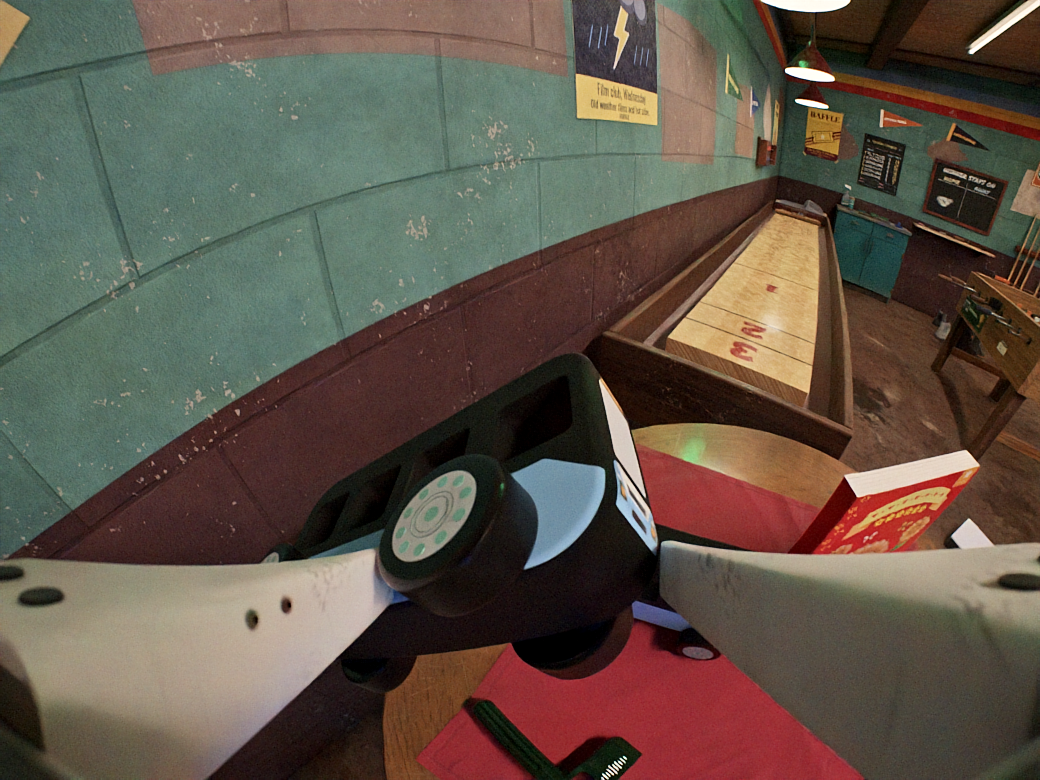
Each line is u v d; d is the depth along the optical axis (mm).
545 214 680
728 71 1210
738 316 1080
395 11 310
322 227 390
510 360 767
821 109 2778
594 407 111
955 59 1379
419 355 584
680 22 774
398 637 108
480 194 548
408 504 95
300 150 327
